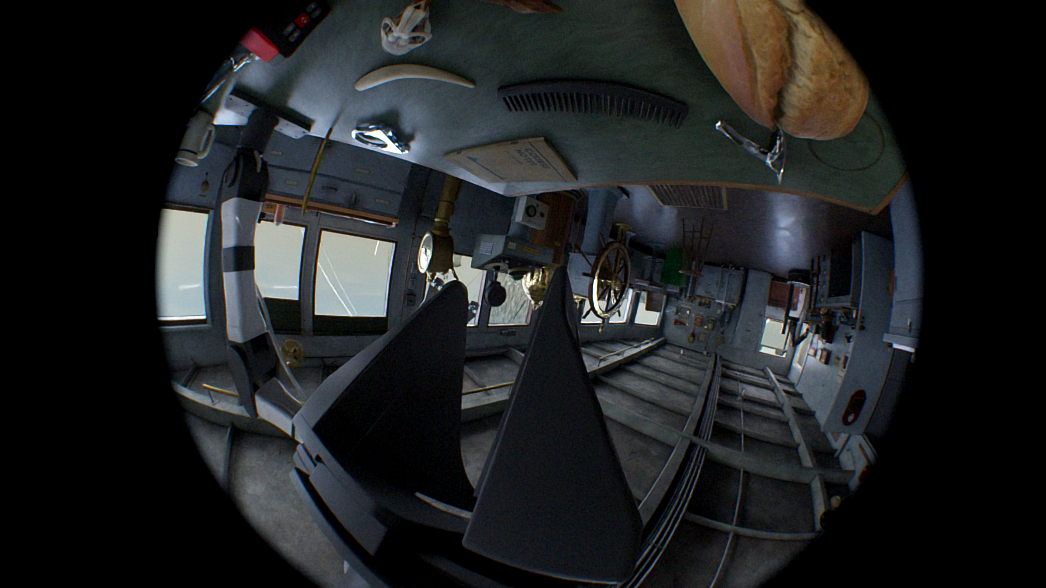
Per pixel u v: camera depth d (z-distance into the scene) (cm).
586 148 26.6
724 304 418.4
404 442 5.7
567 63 13.0
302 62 6.8
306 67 7.8
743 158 16.6
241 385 10.2
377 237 186.8
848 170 6.1
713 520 56.4
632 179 32.2
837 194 10.0
